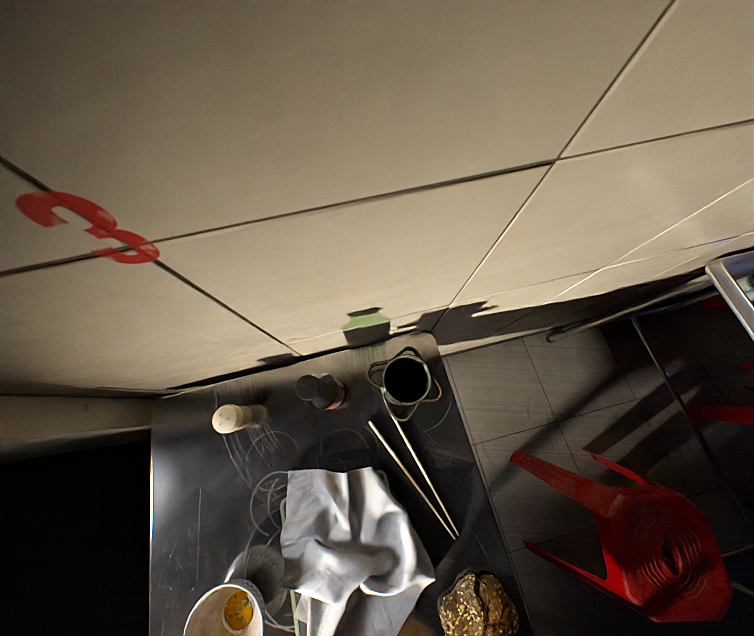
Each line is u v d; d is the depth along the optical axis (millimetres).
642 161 226
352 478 492
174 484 495
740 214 411
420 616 434
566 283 549
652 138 202
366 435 519
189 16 90
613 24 123
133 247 181
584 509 1113
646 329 1354
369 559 438
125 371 399
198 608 401
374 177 172
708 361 1302
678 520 724
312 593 419
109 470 1168
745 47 150
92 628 1003
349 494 471
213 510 482
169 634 428
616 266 519
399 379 544
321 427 524
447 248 285
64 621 1009
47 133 110
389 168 168
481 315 636
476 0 104
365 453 509
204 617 414
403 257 280
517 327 974
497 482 1146
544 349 1325
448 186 197
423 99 134
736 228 476
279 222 189
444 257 303
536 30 118
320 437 518
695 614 662
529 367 1298
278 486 493
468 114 147
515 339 1343
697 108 184
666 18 127
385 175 173
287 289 283
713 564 694
